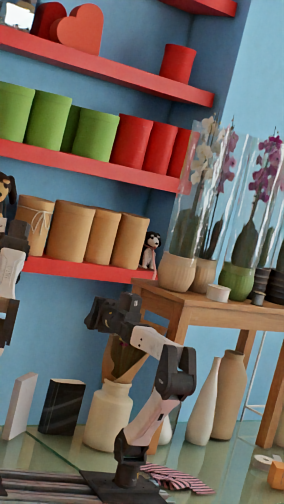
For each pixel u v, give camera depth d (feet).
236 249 10.115
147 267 14.964
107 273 13.942
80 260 13.598
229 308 9.736
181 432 10.685
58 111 12.694
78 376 15.407
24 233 8.107
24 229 8.116
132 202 15.266
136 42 14.534
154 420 7.811
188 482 8.809
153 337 7.953
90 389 15.649
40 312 14.582
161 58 14.936
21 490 7.676
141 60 14.683
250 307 9.950
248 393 11.626
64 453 9.025
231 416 10.660
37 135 12.687
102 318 8.717
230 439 10.884
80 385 9.434
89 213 13.460
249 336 11.159
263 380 16.605
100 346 15.564
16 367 14.533
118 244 14.195
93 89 14.218
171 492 8.687
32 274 14.308
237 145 14.753
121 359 9.170
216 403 10.620
